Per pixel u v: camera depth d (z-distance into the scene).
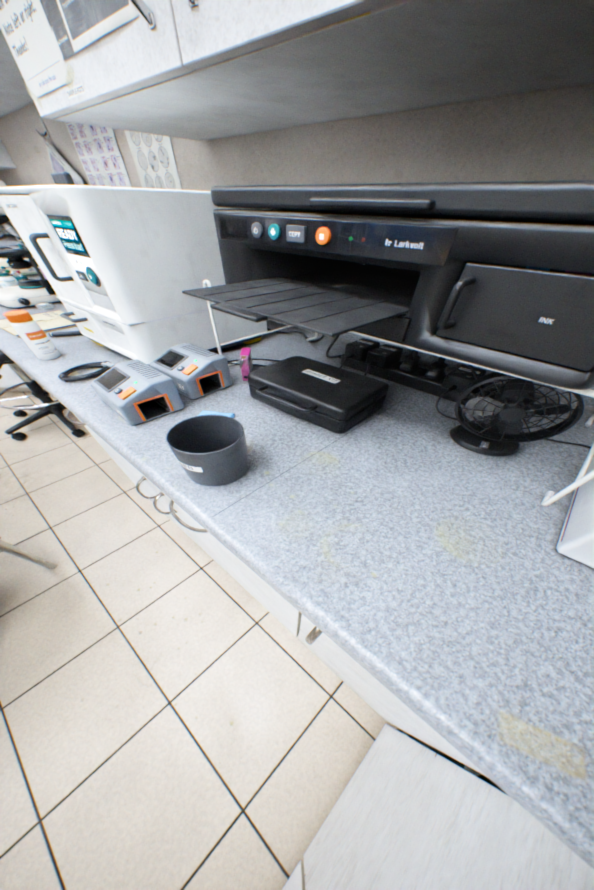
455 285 0.229
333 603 0.266
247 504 0.352
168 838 0.636
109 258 0.445
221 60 0.312
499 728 0.204
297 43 0.274
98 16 0.349
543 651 0.239
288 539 0.316
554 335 0.226
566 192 0.180
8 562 1.114
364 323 0.258
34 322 0.610
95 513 1.295
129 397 0.436
